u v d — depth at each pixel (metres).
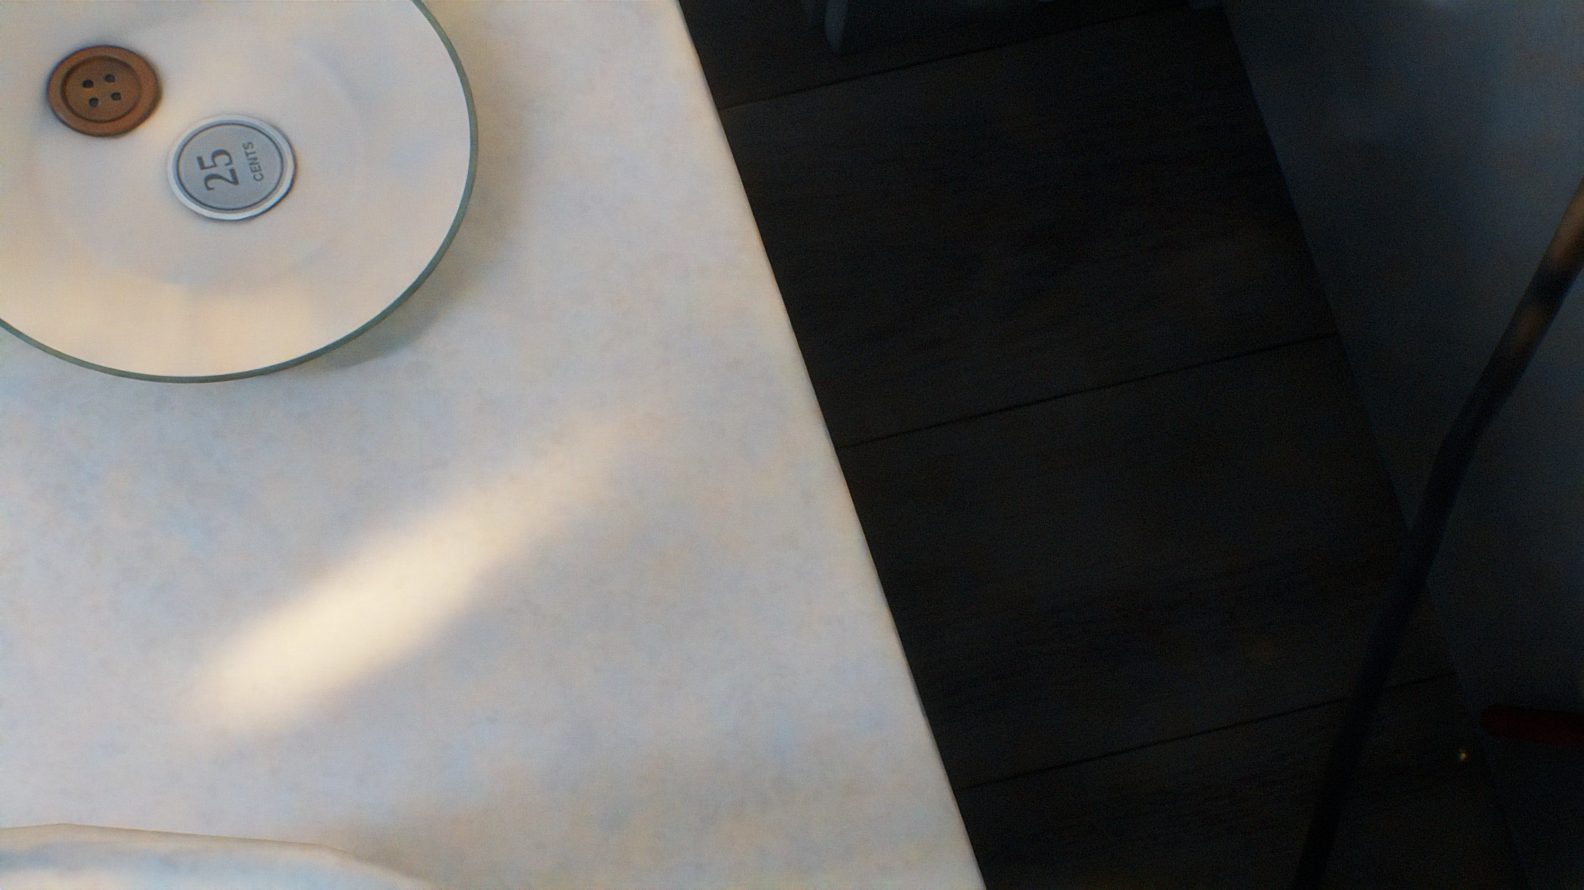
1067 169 1.816
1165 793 1.805
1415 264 1.584
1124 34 1.818
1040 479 1.811
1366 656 1.103
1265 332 1.813
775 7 1.819
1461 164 1.435
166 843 0.550
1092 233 1.815
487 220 0.832
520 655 0.828
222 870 0.547
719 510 0.830
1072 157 1.816
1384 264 1.649
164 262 0.824
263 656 0.828
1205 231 1.815
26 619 0.829
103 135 0.822
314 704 0.828
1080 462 1.811
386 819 0.827
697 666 0.828
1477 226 1.445
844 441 1.811
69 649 0.828
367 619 0.829
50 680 0.828
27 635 0.829
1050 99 1.817
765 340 0.832
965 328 1.813
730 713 0.828
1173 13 1.819
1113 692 1.807
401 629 0.829
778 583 0.829
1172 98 1.817
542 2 0.834
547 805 0.827
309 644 0.829
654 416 0.830
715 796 0.827
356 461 0.830
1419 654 1.807
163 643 0.829
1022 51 1.818
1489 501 1.598
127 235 0.824
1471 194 1.436
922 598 1.808
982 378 1.812
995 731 1.806
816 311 1.814
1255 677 1.807
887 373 1.812
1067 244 1.815
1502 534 1.595
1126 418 1.812
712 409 0.830
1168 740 1.806
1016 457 1.811
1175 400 1.812
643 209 0.832
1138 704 1.807
